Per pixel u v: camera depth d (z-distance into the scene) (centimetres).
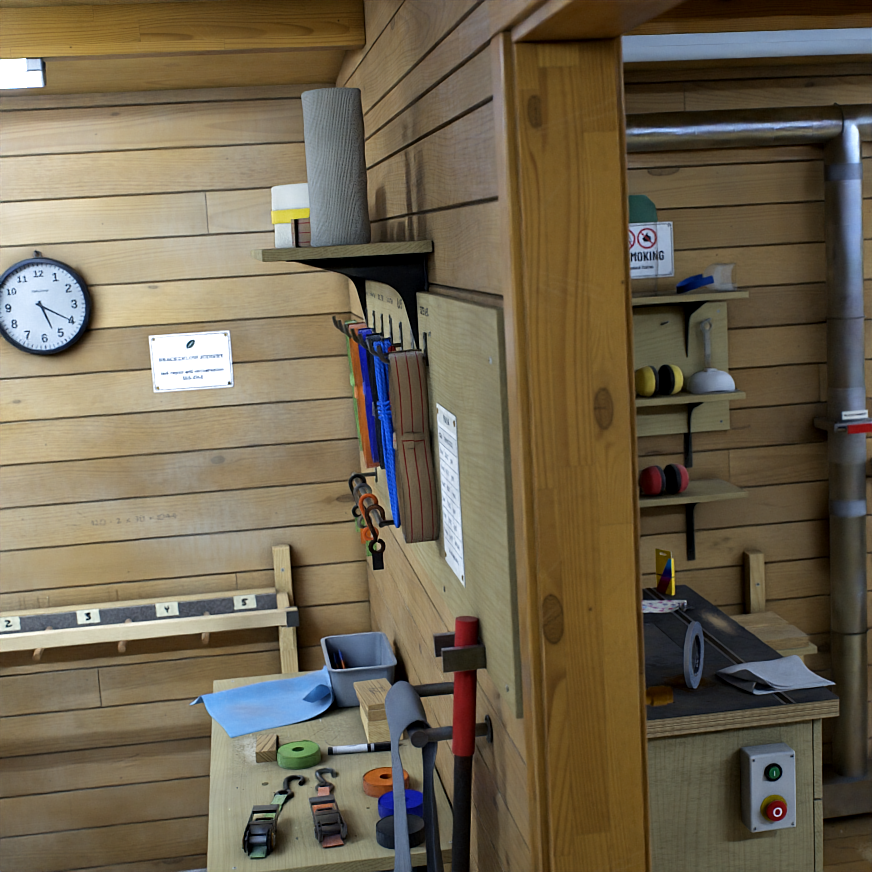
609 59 139.5
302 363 360.9
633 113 356.8
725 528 385.6
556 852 150.5
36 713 363.4
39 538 356.7
